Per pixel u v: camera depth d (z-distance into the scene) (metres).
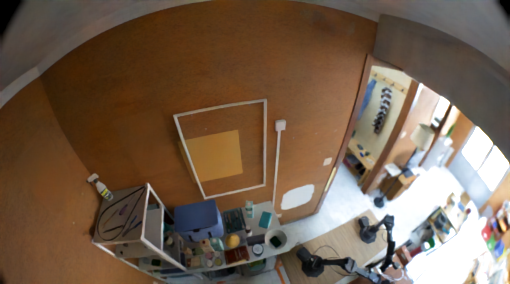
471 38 0.178
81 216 0.725
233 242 1.352
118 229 0.844
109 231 0.821
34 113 0.359
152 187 1.208
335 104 1.183
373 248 1.360
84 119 0.685
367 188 2.484
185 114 0.912
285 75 0.941
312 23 0.753
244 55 0.805
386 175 2.442
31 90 0.299
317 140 1.383
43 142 0.455
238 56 0.800
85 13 0.226
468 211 1.211
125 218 0.909
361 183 2.693
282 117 1.139
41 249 0.289
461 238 1.571
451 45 0.366
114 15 0.410
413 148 2.200
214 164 1.242
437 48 0.468
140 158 1.010
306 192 1.894
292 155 1.416
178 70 0.753
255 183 1.521
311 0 0.644
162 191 1.267
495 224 1.059
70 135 0.687
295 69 0.930
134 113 0.810
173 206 1.425
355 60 0.966
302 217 2.319
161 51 0.659
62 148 0.635
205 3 0.570
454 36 0.304
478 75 0.280
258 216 1.605
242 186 1.499
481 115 0.330
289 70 0.926
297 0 0.644
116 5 0.328
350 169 2.923
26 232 0.218
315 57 0.902
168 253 1.314
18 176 0.236
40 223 0.344
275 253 1.341
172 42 0.650
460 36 0.249
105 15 0.371
